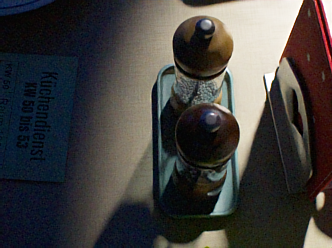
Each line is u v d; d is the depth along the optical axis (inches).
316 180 26.12
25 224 27.42
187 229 27.37
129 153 28.46
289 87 27.39
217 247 27.12
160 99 28.79
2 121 28.87
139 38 30.31
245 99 29.31
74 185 27.98
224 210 27.41
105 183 28.01
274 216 27.56
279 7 30.87
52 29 30.45
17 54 29.95
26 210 27.62
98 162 28.32
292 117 27.72
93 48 30.13
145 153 28.46
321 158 25.02
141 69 29.79
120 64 29.87
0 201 27.74
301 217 27.55
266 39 30.31
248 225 27.43
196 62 23.15
